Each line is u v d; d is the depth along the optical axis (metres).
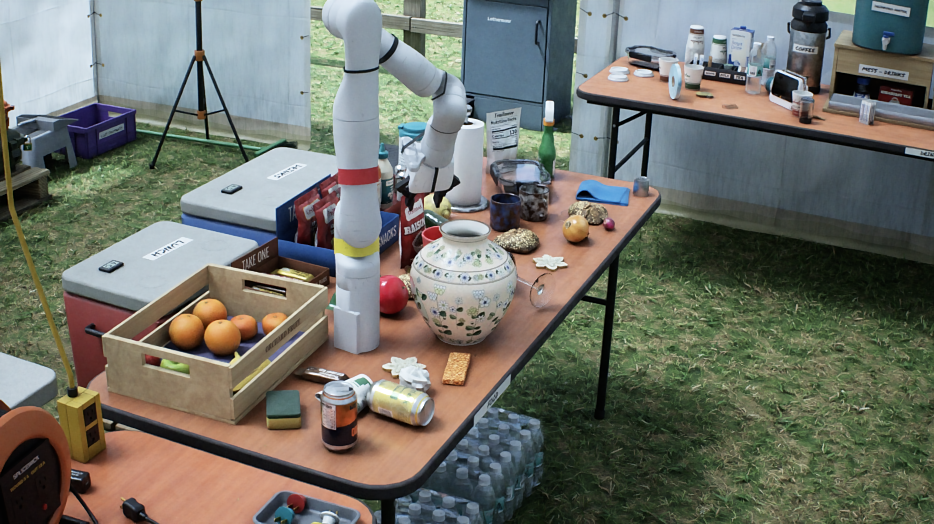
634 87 4.646
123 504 1.909
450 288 2.445
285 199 3.452
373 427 2.233
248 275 2.562
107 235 4.964
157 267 3.043
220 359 2.429
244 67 6.114
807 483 3.417
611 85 4.657
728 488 3.388
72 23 6.243
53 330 2.008
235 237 3.251
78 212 5.199
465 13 6.499
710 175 5.325
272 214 3.340
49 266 4.641
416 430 2.230
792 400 3.880
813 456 3.557
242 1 5.978
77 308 2.985
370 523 1.948
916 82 4.430
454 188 3.296
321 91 7.169
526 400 3.831
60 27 6.156
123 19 6.324
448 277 2.447
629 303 4.544
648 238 5.170
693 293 4.652
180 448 2.128
